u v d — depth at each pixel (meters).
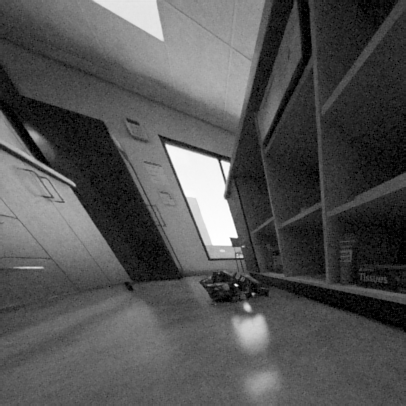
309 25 0.379
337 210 0.480
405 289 0.413
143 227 2.082
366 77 0.331
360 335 0.430
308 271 1.083
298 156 0.735
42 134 1.511
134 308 0.815
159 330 0.522
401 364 0.308
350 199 0.564
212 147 2.653
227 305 0.794
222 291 0.840
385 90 0.359
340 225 0.573
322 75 0.388
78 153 1.651
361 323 0.508
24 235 0.684
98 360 0.367
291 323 0.532
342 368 0.304
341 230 0.583
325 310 0.651
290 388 0.262
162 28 1.500
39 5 1.348
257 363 0.331
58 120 1.538
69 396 0.266
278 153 0.709
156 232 2.168
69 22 1.447
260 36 0.450
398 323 0.469
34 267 0.635
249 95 0.594
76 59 1.704
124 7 1.371
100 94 1.916
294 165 0.804
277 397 0.246
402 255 0.913
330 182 0.493
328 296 0.728
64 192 1.025
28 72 1.642
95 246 1.114
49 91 1.733
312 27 0.353
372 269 0.482
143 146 2.223
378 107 0.399
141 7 1.375
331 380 0.276
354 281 0.593
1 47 1.538
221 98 2.173
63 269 0.801
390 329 0.457
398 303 0.447
